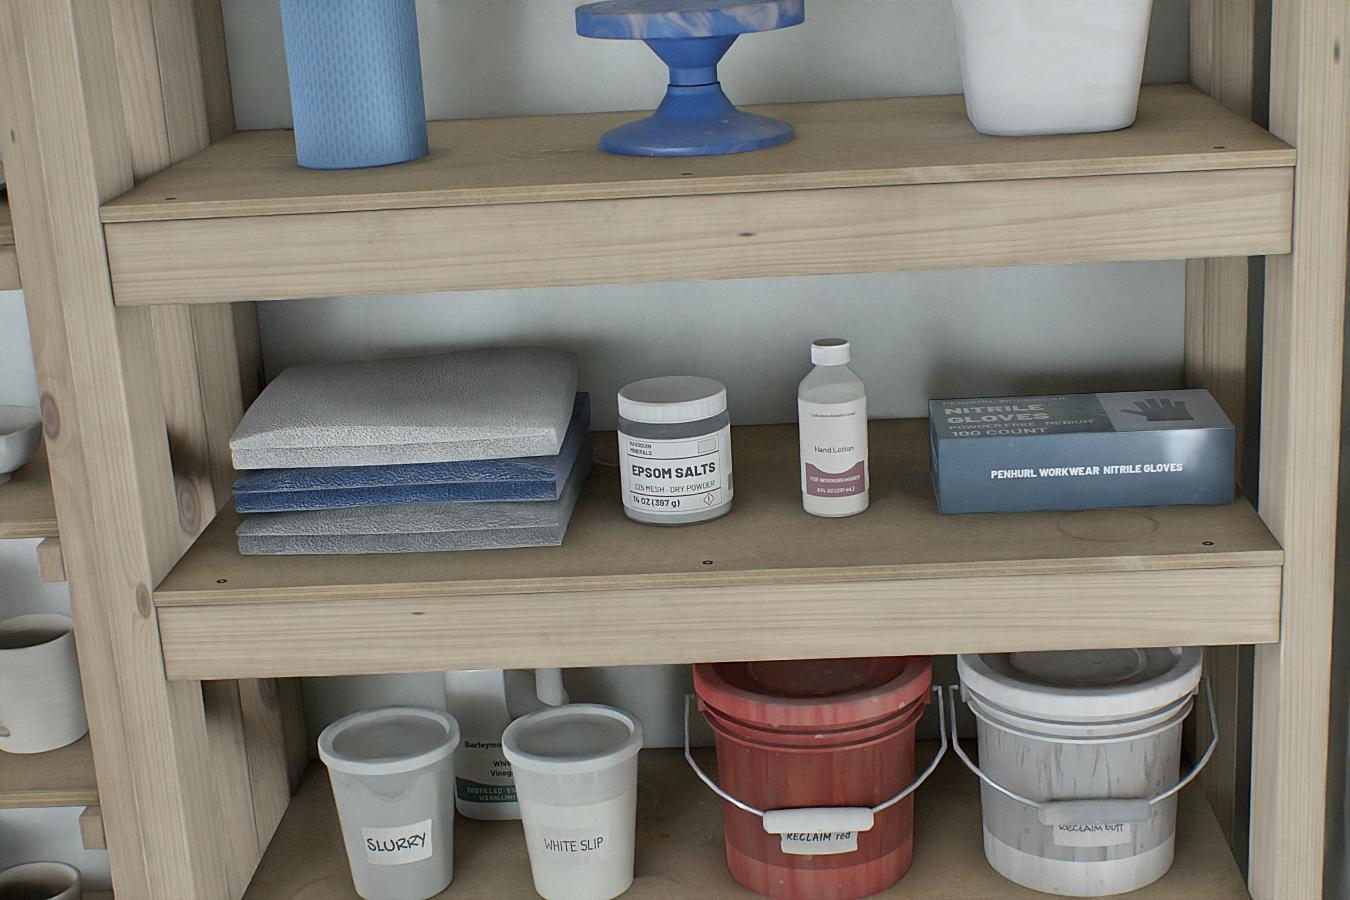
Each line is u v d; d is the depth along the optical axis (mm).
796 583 1552
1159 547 1545
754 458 1824
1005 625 1554
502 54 1844
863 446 1647
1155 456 1623
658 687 2018
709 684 1696
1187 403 1685
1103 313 1889
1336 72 1422
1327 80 1423
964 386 1915
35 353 1585
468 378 1727
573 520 1685
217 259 1498
